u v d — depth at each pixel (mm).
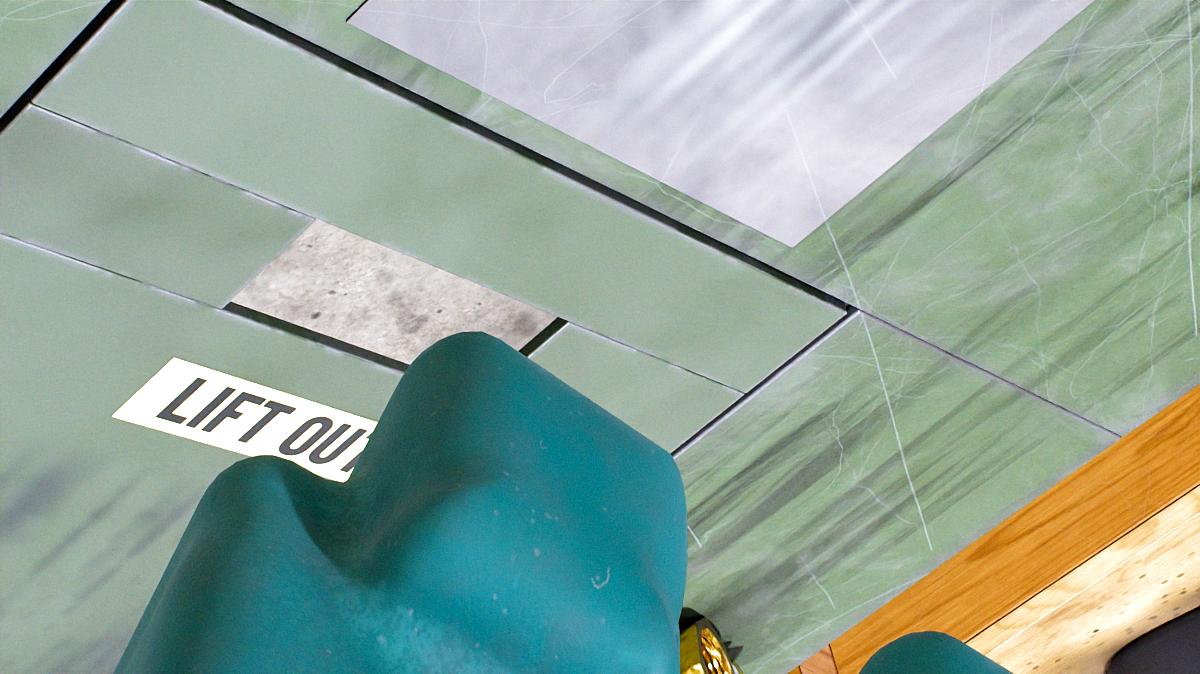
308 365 690
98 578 748
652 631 165
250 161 605
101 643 782
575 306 713
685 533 177
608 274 704
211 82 576
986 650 2132
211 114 585
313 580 161
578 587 163
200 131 589
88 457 690
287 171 614
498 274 685
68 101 565
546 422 170
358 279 1770
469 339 175
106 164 588
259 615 156
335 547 166
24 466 683
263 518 164
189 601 157
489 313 1867
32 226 598
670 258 709
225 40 565
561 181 658
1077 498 2098
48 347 641
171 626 156
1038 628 2120
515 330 1900
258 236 632
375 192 633
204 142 593
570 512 166
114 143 582
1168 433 2054
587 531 166
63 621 762
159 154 591
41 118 566
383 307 1811
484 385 170
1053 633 2142
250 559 160
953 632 2156
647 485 173
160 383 671
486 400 169
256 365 681
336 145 612
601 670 163
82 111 569
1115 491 2076
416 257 664
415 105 610
